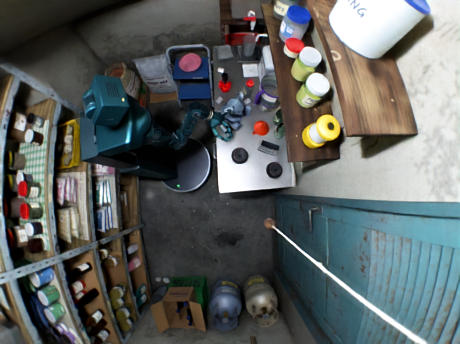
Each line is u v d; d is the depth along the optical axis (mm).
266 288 1476
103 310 875
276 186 1138
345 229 706
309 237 1093
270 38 675
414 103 287
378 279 459
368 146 471
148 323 1259
